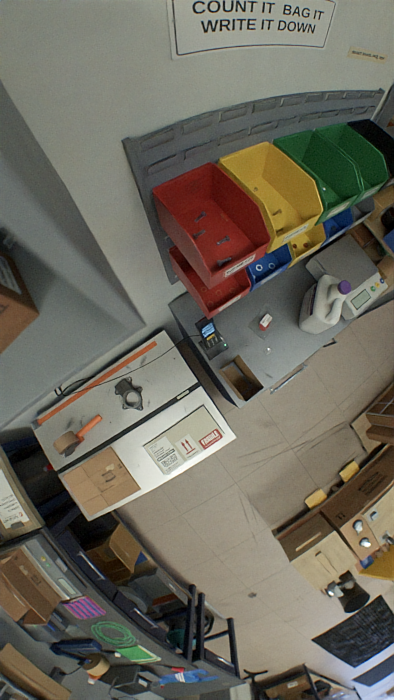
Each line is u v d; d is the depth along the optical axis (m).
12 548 0.715
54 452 1.040
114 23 0.124
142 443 1.051
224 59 0.234
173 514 1.644
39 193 0.081
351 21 0.161
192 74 0.245
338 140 0.534
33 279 0.252
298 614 1.369
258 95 0.331
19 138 0.092
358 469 1.601
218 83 0.278
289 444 1.739
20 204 0.066
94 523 1.364
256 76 0.285
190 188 0.463
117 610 0.741
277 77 0.298
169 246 0.637
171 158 0.369
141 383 1.103
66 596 0.668
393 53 0.239
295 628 1.318
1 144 0.052
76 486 1.000
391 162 0.536
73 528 1.312
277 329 0.988
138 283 0.747
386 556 1.311
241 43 0.209
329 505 1.464
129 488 0.999
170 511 1.649
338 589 1.159
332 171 0.502
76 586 0.710
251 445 1.744
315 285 0.882
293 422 1.769
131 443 1.052
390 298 1.006
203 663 0.691
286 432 1.756
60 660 0.497
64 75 0.162
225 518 1.632
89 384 1.103
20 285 0.236
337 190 0.531
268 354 0.969
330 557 1.154
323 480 1.669
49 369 0.232
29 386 0.229
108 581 0.908
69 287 0.249
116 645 0.657
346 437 1.731
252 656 1.226
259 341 0.980
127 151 0.316
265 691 0.857
